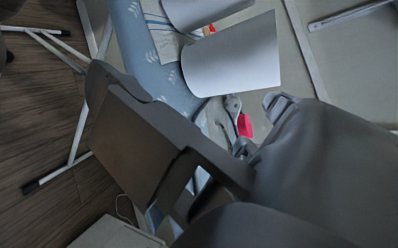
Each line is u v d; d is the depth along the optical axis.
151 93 0.184
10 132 0.715
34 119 0.793
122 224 0.791
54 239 0.733
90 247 0.701
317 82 0.459
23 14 0.877
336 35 0.433
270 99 0.139
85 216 0.849
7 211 0.647
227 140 0.320
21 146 0.730
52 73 0.911
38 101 0.825
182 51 0.250
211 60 0.210
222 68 0.203
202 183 0.214
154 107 0.059
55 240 0.734
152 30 0.214
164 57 0.220
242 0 0.204
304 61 0.478
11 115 0.732
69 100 0.942
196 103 0.263
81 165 0.900
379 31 0.390
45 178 0.745
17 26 0.841
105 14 0.995
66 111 0.914
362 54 0.411
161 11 0.251
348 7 0.414
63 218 0.777
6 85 0.746
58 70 0.940
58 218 0.763
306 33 0.467
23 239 0.660
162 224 0.947
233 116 0.370
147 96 0.066
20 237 0.655
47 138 0.813
